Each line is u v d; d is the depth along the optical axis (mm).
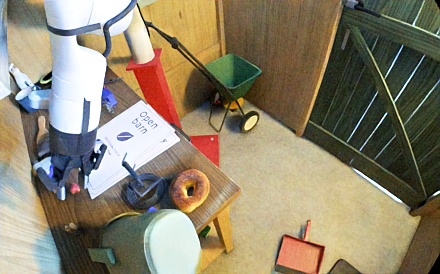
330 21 939
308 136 1622
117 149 619
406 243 1067
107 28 226
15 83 848
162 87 985
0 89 164
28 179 545
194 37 1516
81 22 207
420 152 961
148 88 970
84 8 197
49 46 907
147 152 604
